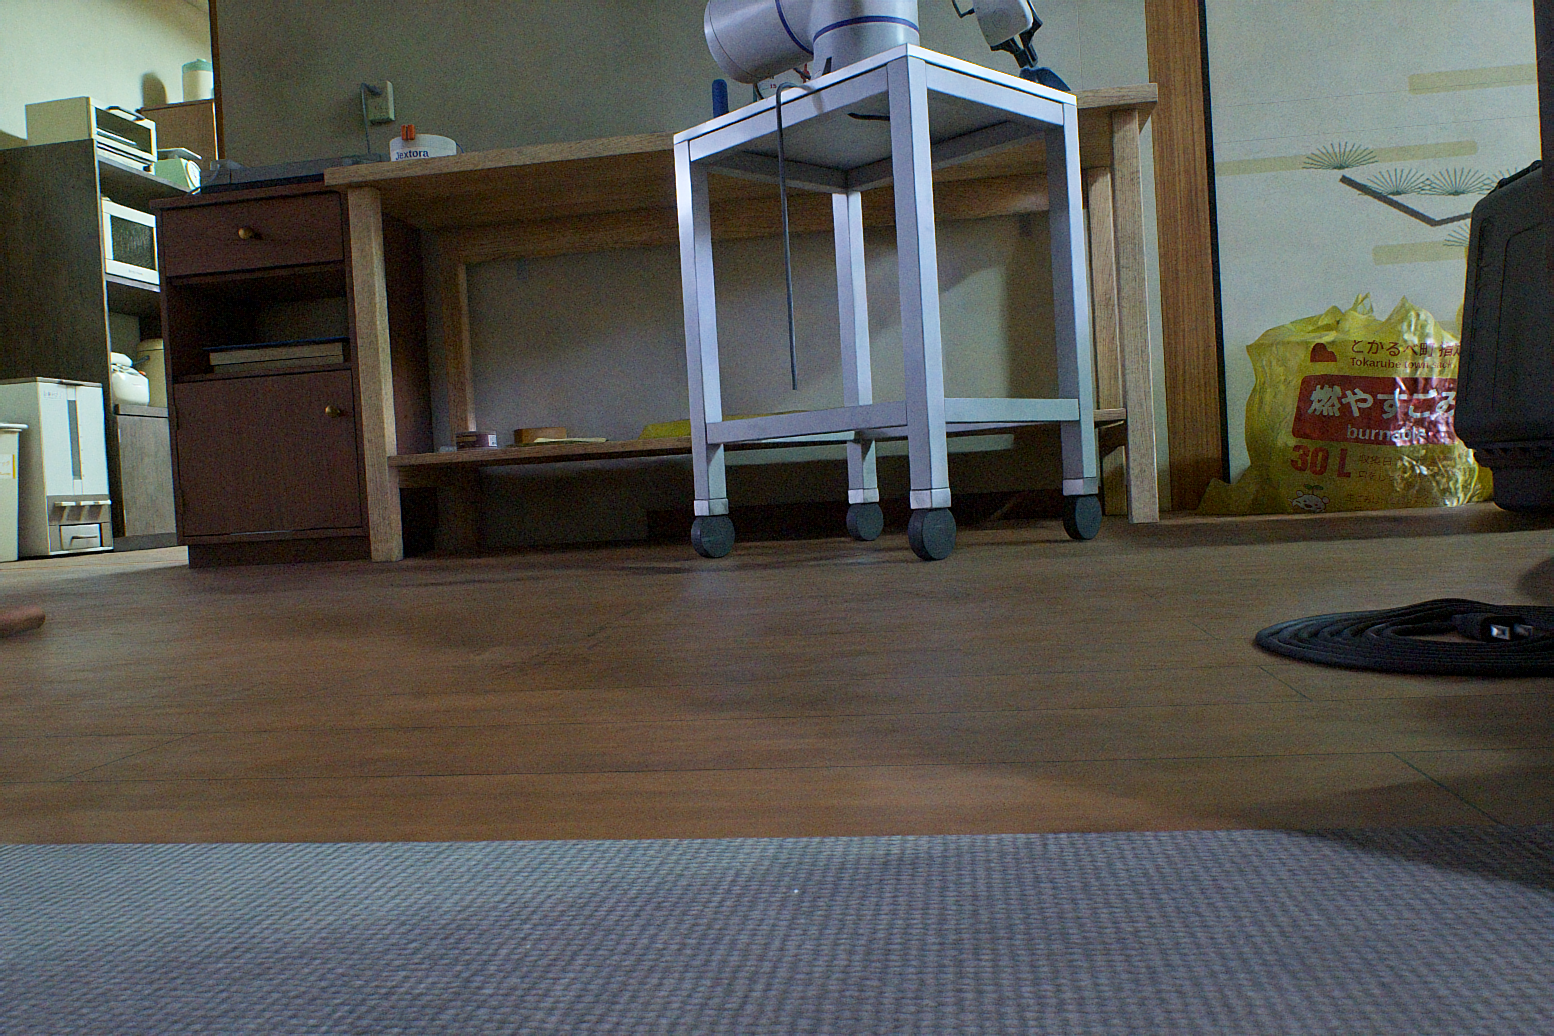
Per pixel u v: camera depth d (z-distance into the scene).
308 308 2.855
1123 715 0.537
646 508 2.771
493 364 2.812
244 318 2.831
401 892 0.350
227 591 1.751
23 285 4.259
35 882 0.378
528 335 2.797
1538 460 1.685
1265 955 0.270
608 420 2.776
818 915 0.312
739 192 2.573
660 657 0.808
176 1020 0.268
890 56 1.536
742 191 2.566
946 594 1.113
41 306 4.252
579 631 0.987
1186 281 2.578
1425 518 1.819
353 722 0.630
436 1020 0.262
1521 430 1.664
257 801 0.469
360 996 0.277
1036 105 1.708
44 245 4.241
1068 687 0.612
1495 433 1.749
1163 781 0.422
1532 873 0.309
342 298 2.842
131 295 4.551
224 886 0.364
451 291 2.745
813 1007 0.258
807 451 2.711
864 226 2.610
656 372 2.756
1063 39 2.597
